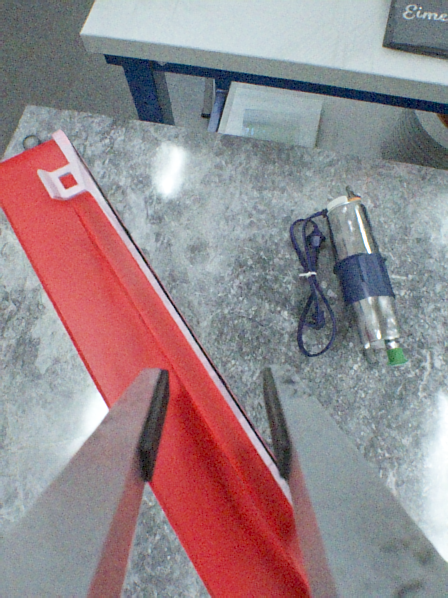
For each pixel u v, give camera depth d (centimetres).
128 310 12.9
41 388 42.6
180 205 48.9
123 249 9.9
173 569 37.0
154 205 49.0
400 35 41.7
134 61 50.3
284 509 7.8
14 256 47.5
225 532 10.7
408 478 38.7
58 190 14.1
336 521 5.4
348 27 44.2
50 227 13.9
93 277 13.3
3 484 39.7
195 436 11.6
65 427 41.3
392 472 38.9
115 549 5.6
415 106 47.8
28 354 43.8
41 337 44.3
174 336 8.8
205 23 45.1
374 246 40.9
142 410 8.3
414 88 42.6
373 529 5.2
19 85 152.9
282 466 7.5
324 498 5.8
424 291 44.5
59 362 43.4
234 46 43.9
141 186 49.9
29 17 164.5
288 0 45.9
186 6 46.1
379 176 49.2
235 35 44.4
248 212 48.3
